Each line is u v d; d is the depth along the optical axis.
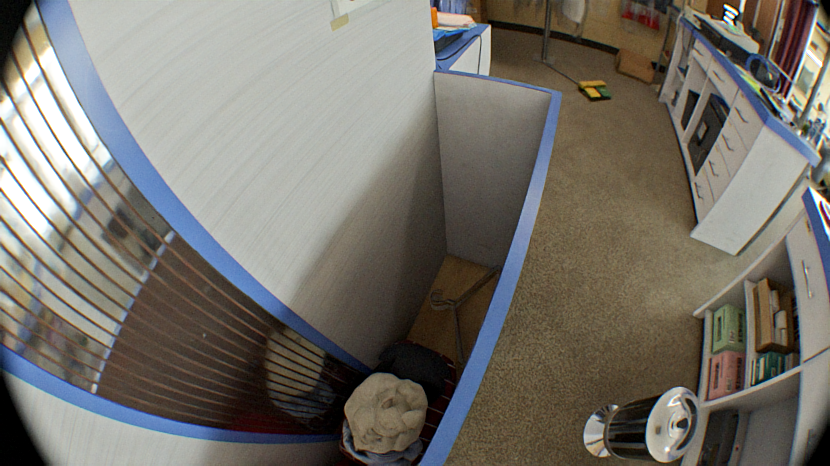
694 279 1.148
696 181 1.317
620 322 1.114
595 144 1.790
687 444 0.419
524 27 3.028
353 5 0.362
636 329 1.078
